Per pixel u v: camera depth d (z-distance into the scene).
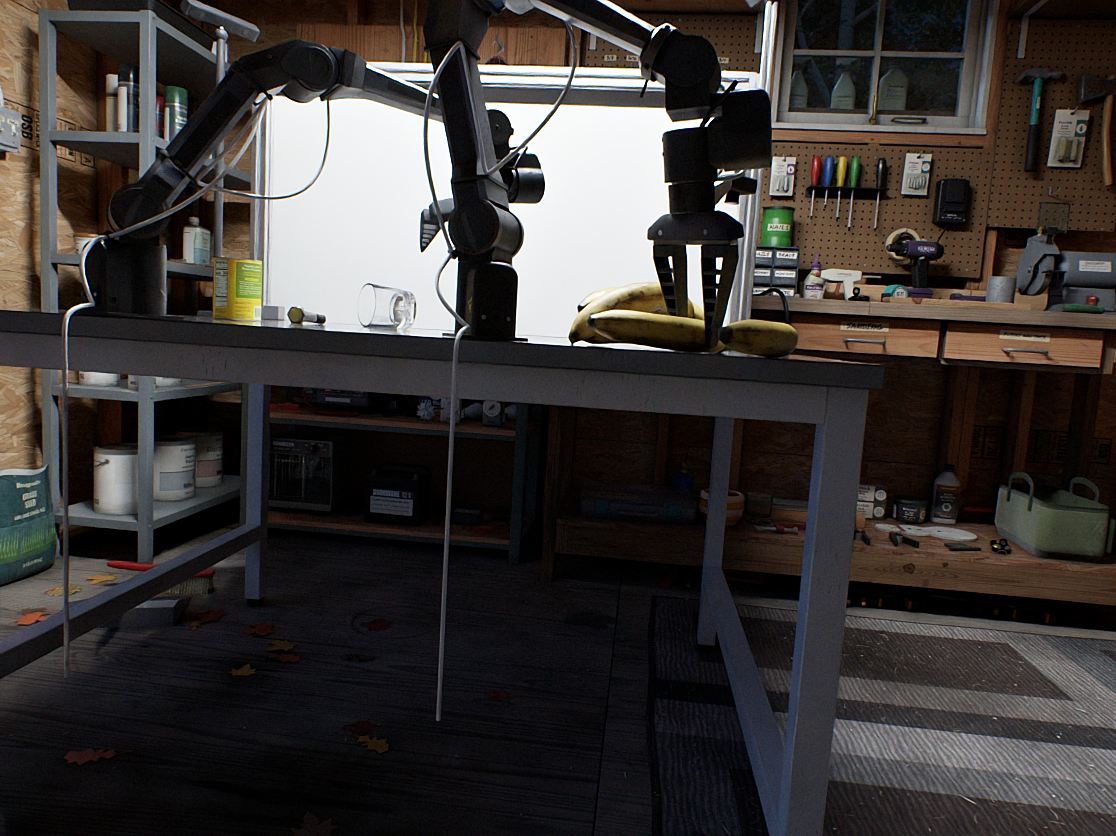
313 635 1.878
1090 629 2.258
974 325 2.149
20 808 1.173
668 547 2.329
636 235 1.883
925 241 2.509
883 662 1.916
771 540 2.290
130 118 2.204
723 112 0.784
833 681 0.830
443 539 2.568
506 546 2.544
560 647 1.897
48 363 0.894
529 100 1.879
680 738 1.490
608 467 2.937
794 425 2.839
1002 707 1.709
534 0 0.843
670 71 0.788
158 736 1.395
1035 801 1.351
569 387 0.830
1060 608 2.434
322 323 1.532
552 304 1.922
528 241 1.913
